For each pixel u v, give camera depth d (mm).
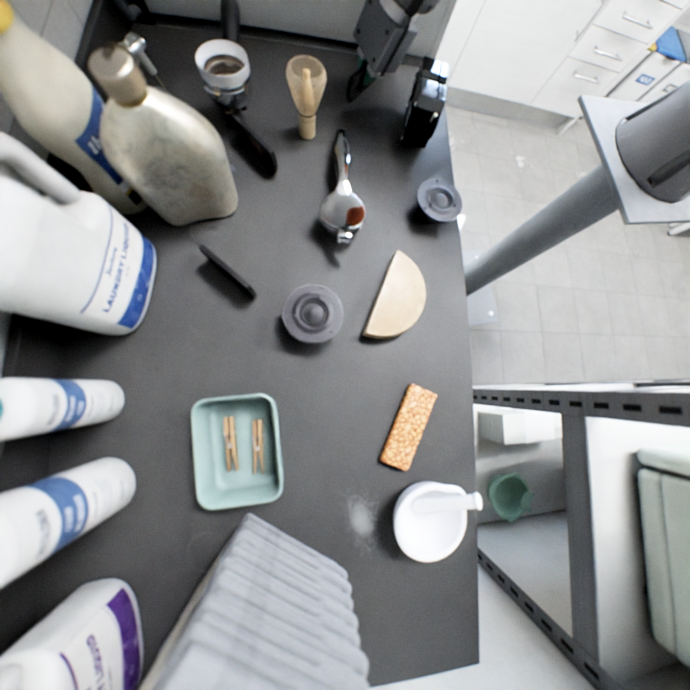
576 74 1358
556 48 1267
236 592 212
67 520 222
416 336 412
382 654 337
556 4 1098
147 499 321
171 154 268
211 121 411
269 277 389
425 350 411
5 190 175
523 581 519
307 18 432
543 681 328
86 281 248
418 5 316
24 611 267
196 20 443
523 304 1512
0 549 172
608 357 1566
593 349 1554
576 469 367
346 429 376
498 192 1607
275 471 350
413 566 362
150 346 349
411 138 436
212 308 370
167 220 363
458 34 1231
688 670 323
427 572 363
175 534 321
